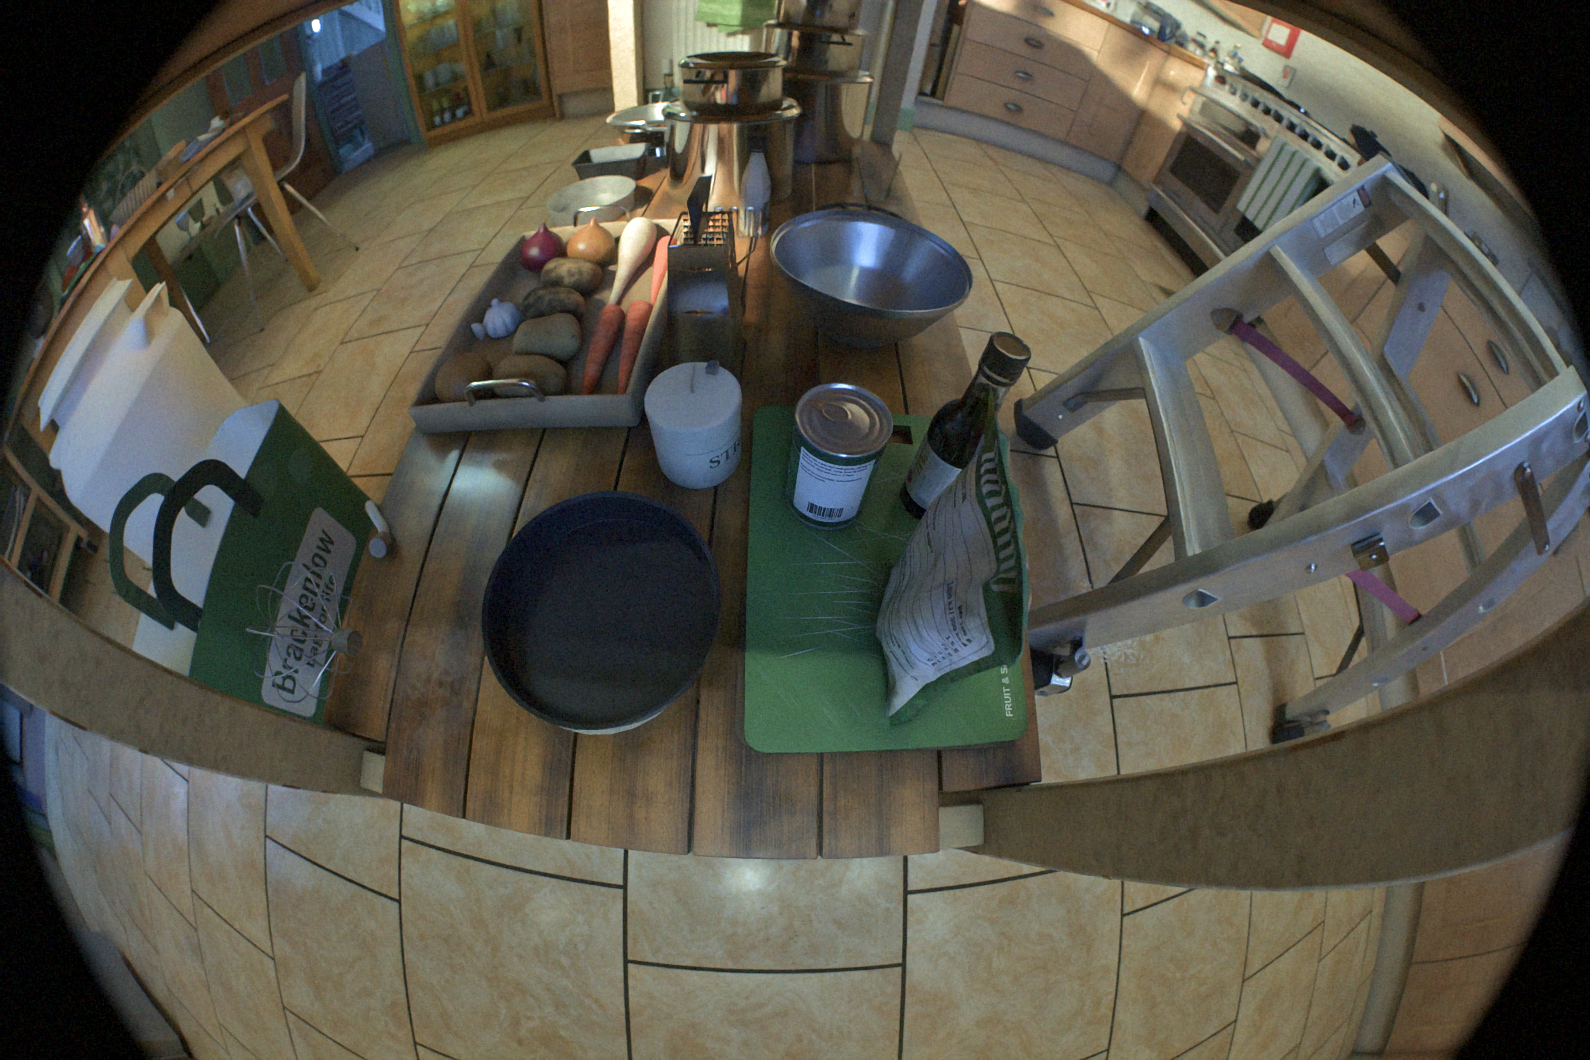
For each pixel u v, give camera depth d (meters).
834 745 0.375
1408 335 0.268
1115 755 0.597
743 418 0.518
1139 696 0.638
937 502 0.308
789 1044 0.417
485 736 0.360
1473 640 0.357
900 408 0.545
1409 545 0.205
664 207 0.719
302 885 0.382
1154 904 0.504
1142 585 0.432
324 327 0.846
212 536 0.329
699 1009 0.428
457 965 0.400
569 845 0.497
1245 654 0.684
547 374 0.463
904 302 0.600
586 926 0.457
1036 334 0.963
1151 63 0.993
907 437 0.528
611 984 0.429
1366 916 0.426
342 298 0.901
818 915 0.493
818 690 0.392
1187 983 0.438
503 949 0.425
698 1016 0.424
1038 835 0.302
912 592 0.303
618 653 0.401
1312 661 0.694
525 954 0.428
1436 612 0.249
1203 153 1.116
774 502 0.459
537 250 0.559
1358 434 0.450
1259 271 0.370
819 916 0.493
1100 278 1.157
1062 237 1.246
